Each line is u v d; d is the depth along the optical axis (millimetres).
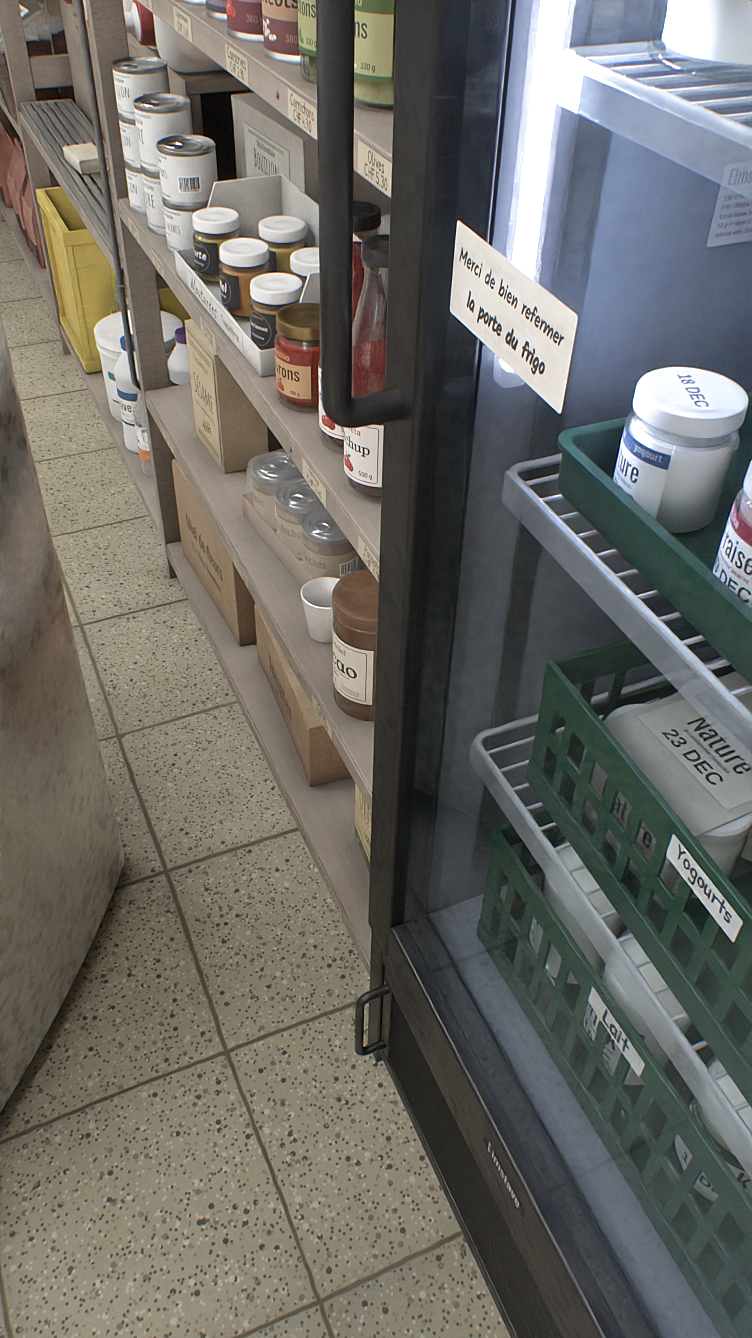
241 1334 1069
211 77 1512
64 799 1204
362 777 1112
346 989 1365
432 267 573
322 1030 1321
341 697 1169
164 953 1397
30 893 1152
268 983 1368
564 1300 805
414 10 508
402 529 700
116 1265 1114
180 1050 1296
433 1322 1082
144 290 1630
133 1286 1100
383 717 845
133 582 1996
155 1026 1319
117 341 2147
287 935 1423
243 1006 1343
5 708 1027
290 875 1497
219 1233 1140
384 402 639
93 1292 1094
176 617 1921
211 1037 1310
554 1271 809
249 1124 1230
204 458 1581
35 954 1193
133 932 1420
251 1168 1192
